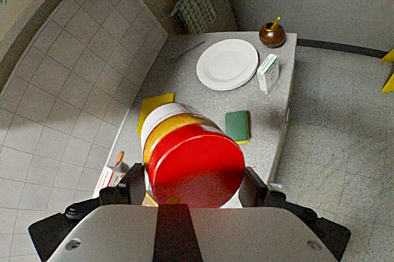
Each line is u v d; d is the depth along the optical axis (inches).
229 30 56.62
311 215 3.21
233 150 4.72
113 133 26.74
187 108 6.61
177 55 28.13
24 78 13.76
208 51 24.39
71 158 20.83
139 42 26.95
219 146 4.52
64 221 2.63
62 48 16.75
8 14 5.60
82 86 20.48
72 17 16.52
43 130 16.86
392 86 36.94
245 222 2.43
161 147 4.39
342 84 47.38
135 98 28.99
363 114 41.75
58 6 14.50
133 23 24.76
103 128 24.88
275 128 18.03
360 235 31.79
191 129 4.52
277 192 4.00
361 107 42.60
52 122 17.76
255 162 17.66
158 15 29.07
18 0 5.76
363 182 36.24
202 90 23.70
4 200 12.91
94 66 21.30
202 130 4.44
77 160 21.71
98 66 21.84
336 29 44.08
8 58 11.90
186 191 4.58
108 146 26.29
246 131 18.03
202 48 26.83
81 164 22.37
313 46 55.41
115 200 3.25
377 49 41.38
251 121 19.41
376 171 35.40
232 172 4.96
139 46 27.20
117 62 24.42
